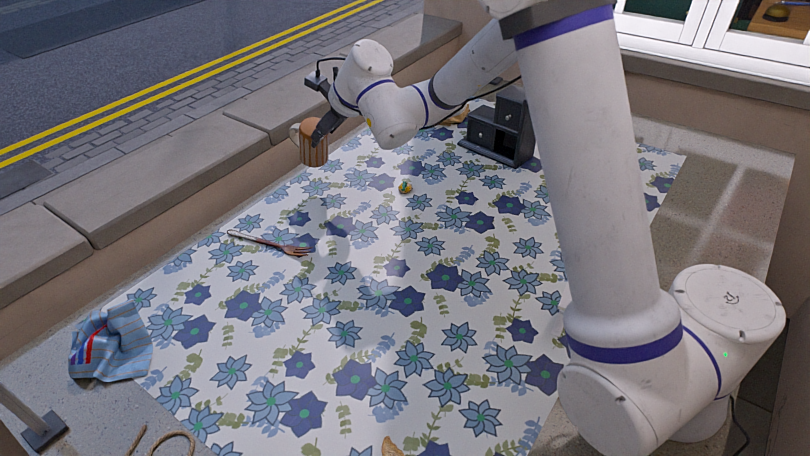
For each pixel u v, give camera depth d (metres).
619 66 0.566
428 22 2.234
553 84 0.566
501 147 1.578
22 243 1.171
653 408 0.645
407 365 1.006
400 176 1.508
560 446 0.874
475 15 2.182
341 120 1.247
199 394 0.970
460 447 0.876
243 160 1.491
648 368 0.638
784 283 2.045
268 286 1.181
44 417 0.931
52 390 0.987
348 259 1.243
